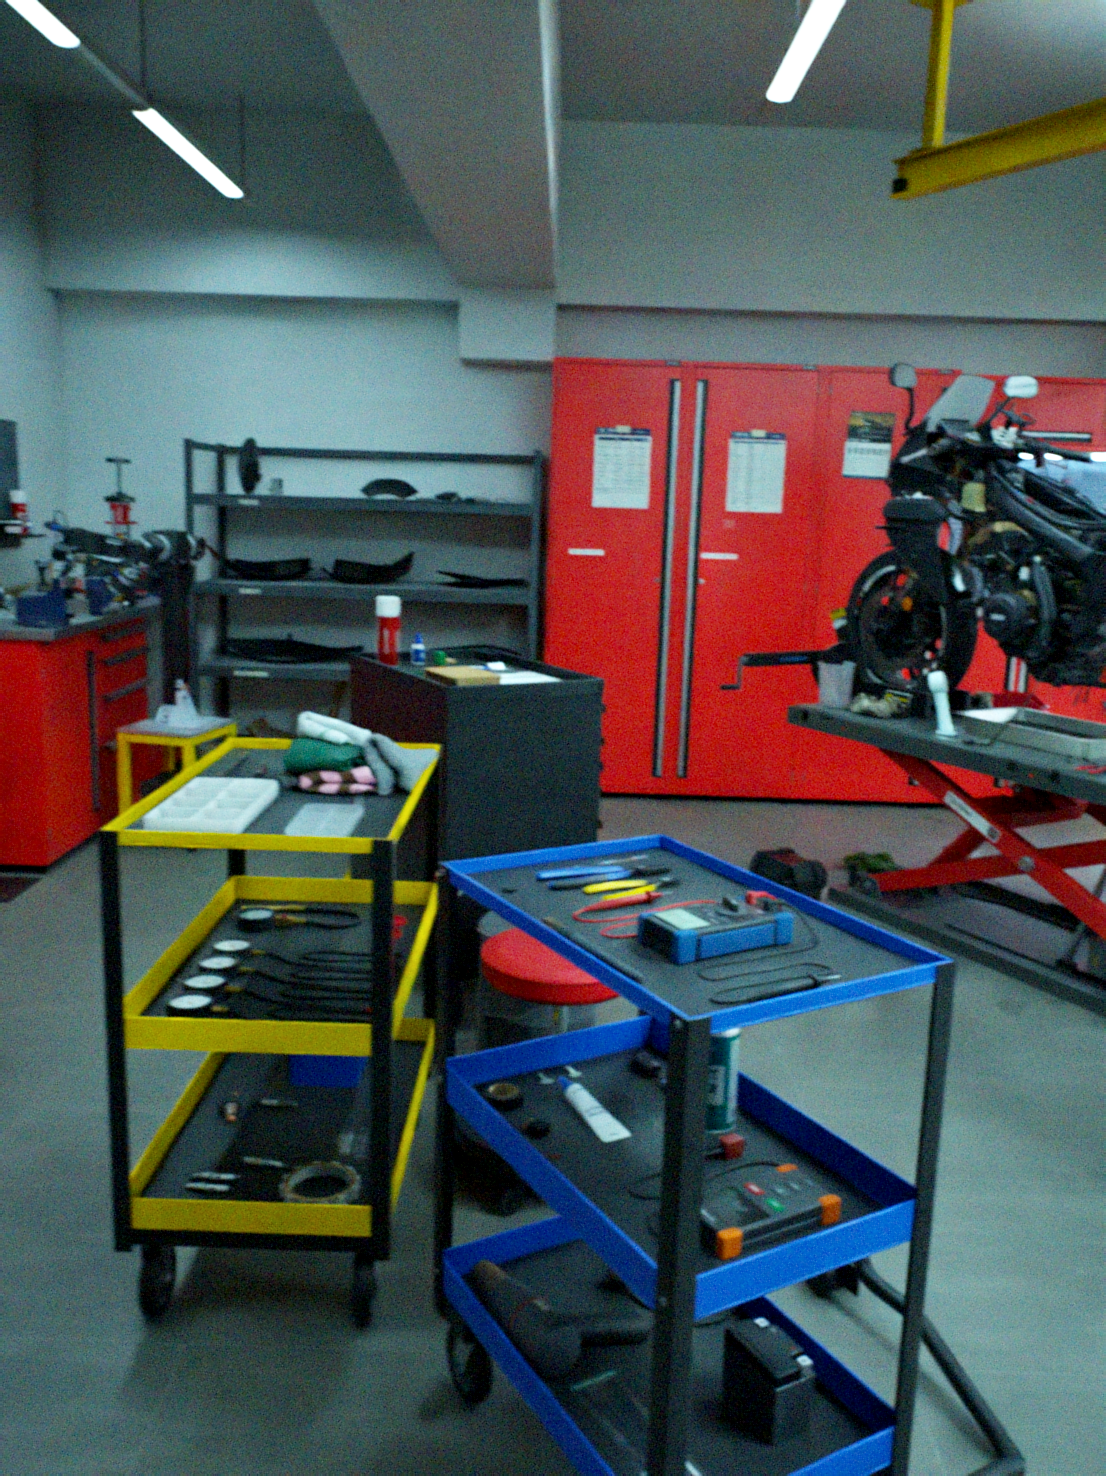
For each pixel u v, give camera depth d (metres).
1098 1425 1.946
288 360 6.001
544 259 5.013
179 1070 3.030
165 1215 2.045
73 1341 2.063
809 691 5.790
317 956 2.398
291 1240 2.068
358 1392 1.967
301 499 5.550
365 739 2.354
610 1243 1.459
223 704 6.259
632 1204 1.588
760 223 5.682
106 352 6.003
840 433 5.568
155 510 6.139
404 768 2.289
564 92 5.233
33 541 5.756
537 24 2.522
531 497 6.108
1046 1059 3.244
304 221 5.703
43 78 5.266
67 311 5.970
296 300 5.912
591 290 5.744
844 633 4.602
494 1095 1.826
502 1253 1.984
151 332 5.984
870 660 4.606
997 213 5.663
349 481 6.103
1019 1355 2.102
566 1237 2.044
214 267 5.744
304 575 5.904
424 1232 2.398
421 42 2.643
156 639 6.258
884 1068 3.162
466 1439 1.876
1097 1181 2.658
